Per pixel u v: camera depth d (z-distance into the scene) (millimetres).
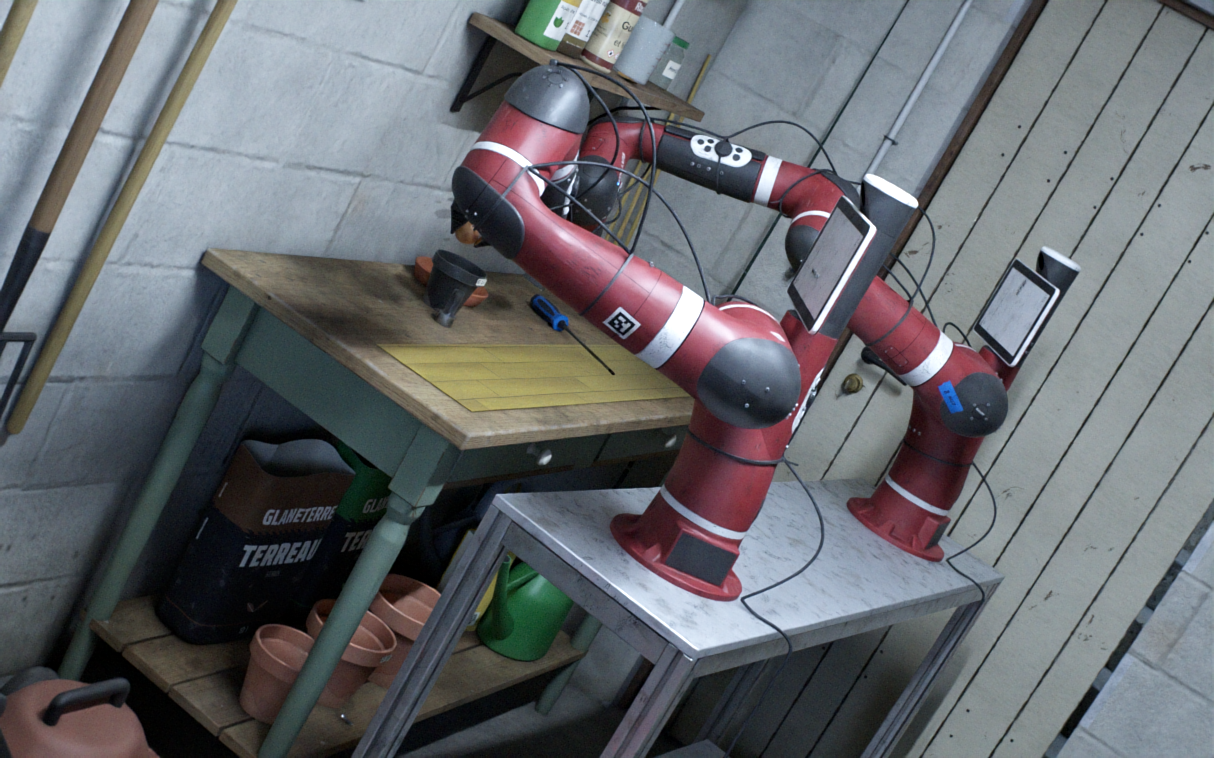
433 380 2580
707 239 3842
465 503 3826
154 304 2599
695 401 2367
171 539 3034
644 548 2358
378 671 3082
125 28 2115
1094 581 3580
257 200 2677
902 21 3652
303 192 2772
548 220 2047
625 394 3099
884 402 3762
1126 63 3540
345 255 2990
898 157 3661
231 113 2501
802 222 2852
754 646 2317
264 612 2986
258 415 3052
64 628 2895
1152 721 3456
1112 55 3551
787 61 3759
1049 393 3615
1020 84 3631
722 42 3806
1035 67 3618
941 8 3617
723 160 2958
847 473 3798
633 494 2602
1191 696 3425
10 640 2776
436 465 2511
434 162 3068
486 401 2620
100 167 2322
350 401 2590
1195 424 3493
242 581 2874
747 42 3797
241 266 2621
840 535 2997
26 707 2324
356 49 2673
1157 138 3517
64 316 2395
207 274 2675
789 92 3758
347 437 2593
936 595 2978
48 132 2197
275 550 2902
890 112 3667
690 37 3658
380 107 2819
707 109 3836
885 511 3163
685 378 2104
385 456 2566
